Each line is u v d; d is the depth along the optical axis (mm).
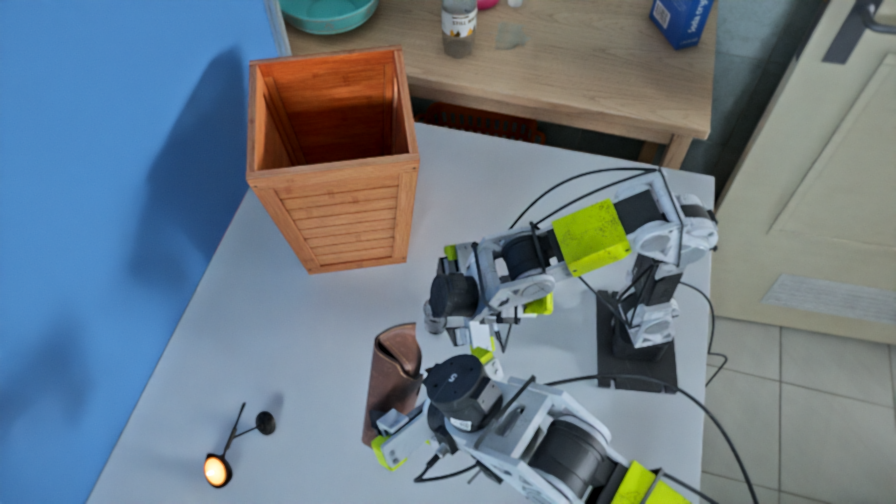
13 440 813
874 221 1475
